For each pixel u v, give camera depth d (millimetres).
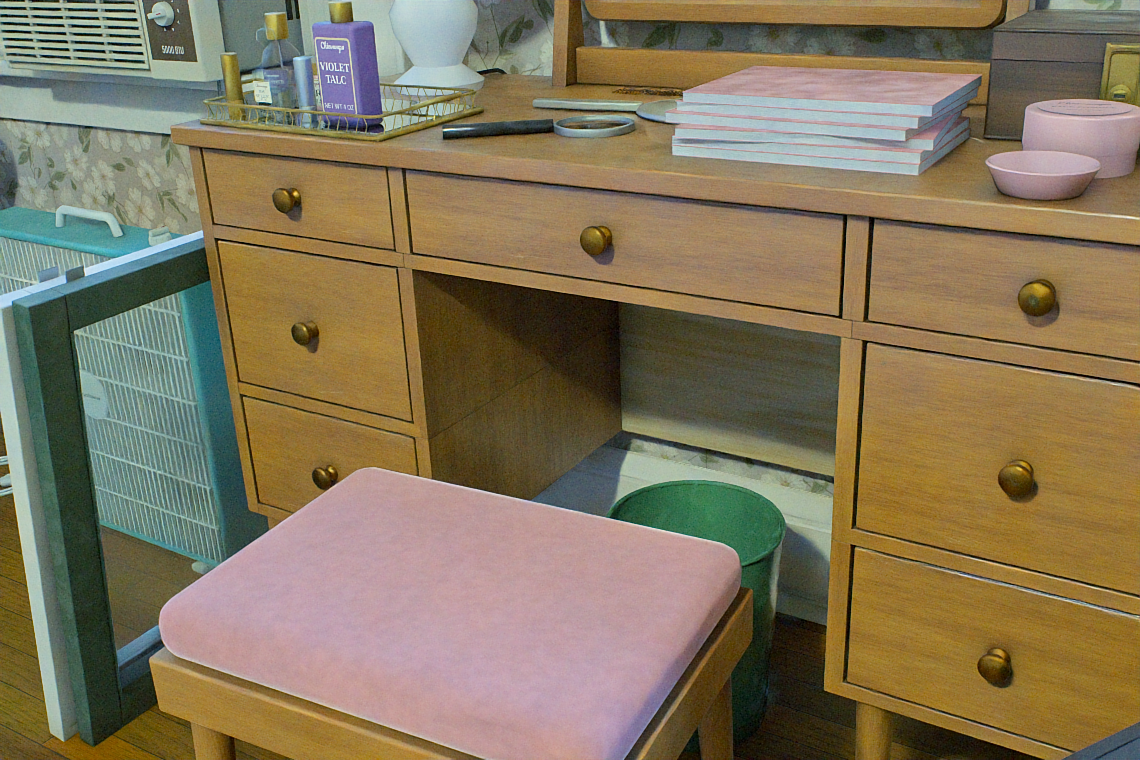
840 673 1132
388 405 1330
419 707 845
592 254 1088
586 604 930
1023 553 992
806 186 965
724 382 1597
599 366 1626
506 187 1138
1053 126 946
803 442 1566
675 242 1062
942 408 984
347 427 1379
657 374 1650
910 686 1097
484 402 1398
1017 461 964
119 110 2084
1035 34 1048
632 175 1046
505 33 1633
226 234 1369
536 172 1098
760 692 1432
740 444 1619
